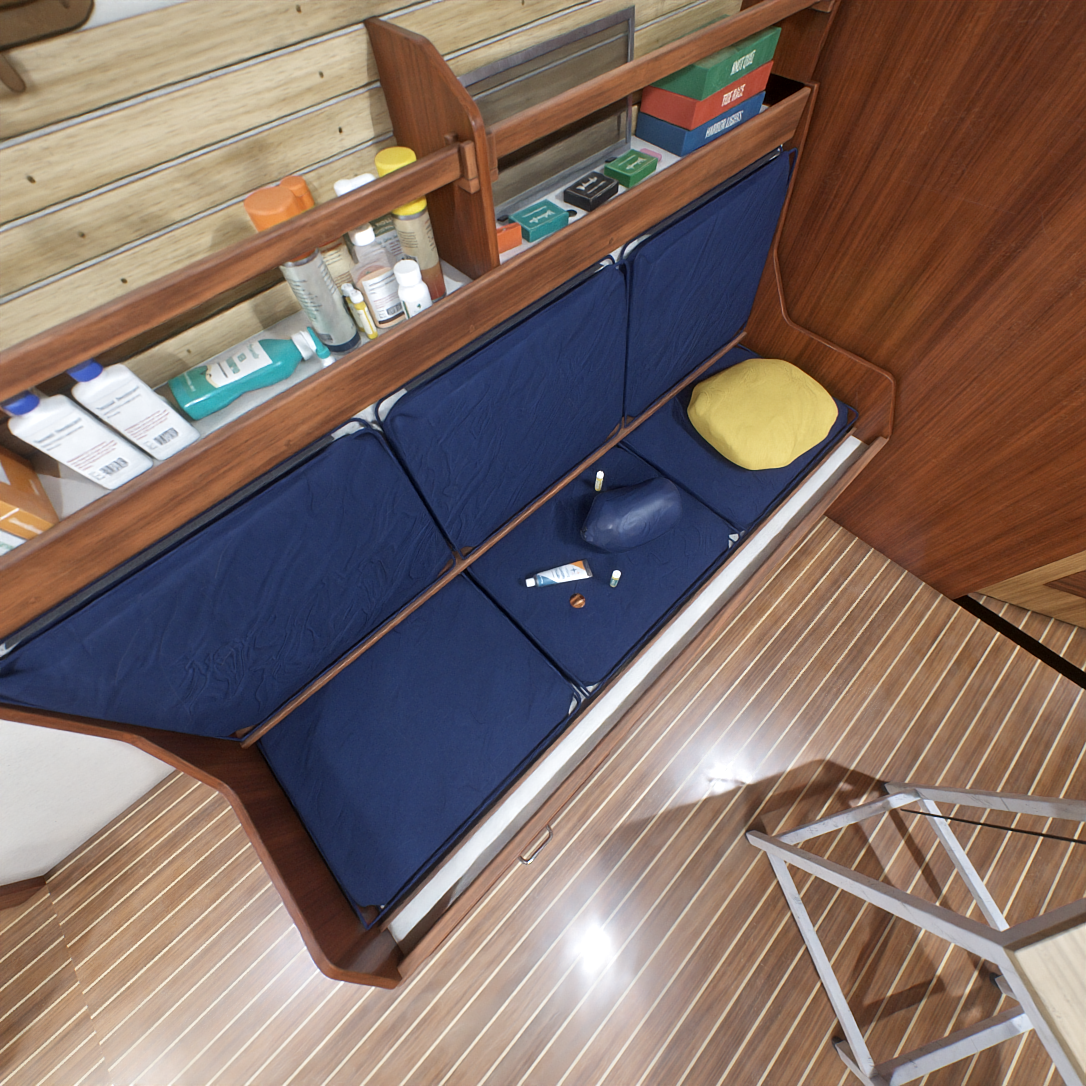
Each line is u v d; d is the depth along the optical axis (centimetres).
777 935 105.5
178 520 53.7
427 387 64.4
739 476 111.5
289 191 47.6
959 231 86.6
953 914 56.3
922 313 99.2
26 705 52.0
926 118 80.4
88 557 49.1
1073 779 118.1
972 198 82.6
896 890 65.7
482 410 74.2
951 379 103.2
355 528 70.5
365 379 59.1
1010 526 114.3
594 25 68.8
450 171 52.1
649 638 102.5
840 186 95.4
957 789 97.4
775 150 92.4
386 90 55.8
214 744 77.4
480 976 103.9
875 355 111.7
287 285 63.3
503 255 72.4
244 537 58.1
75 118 42.0
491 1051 98.1
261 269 45.4
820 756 122.4
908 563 144.1
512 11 60.4
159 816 120.8
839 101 87.2
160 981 105.2
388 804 81.2
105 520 47.8
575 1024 99.7
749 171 88.6
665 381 113.7
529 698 89.1
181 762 68.2
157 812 121.3
